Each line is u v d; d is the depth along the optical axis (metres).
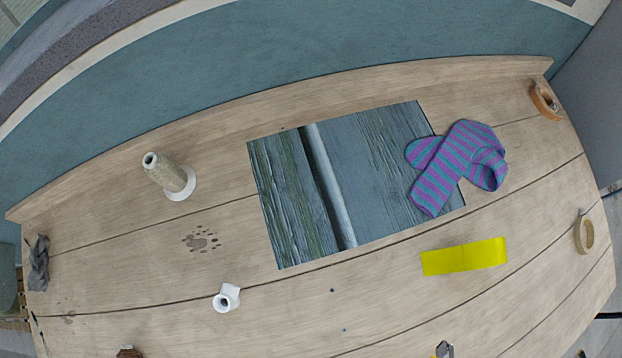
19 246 0.640
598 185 0.485
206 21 0.272
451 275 0.396
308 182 0.458
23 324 0.738
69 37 0.174
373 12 0.322
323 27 0.336
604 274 0.334
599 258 0.351
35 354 1.055
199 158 0.485
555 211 0.407
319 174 0.461
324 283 0.408
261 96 0.429
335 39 0.365
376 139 0.476
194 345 0.384
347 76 0.433
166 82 0.345
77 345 0.375
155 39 0.266
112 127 0.380
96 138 0.384
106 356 0.372
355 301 0.396
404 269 0.406
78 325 0.390
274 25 0.313
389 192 0.445
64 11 0.191
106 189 0.481
